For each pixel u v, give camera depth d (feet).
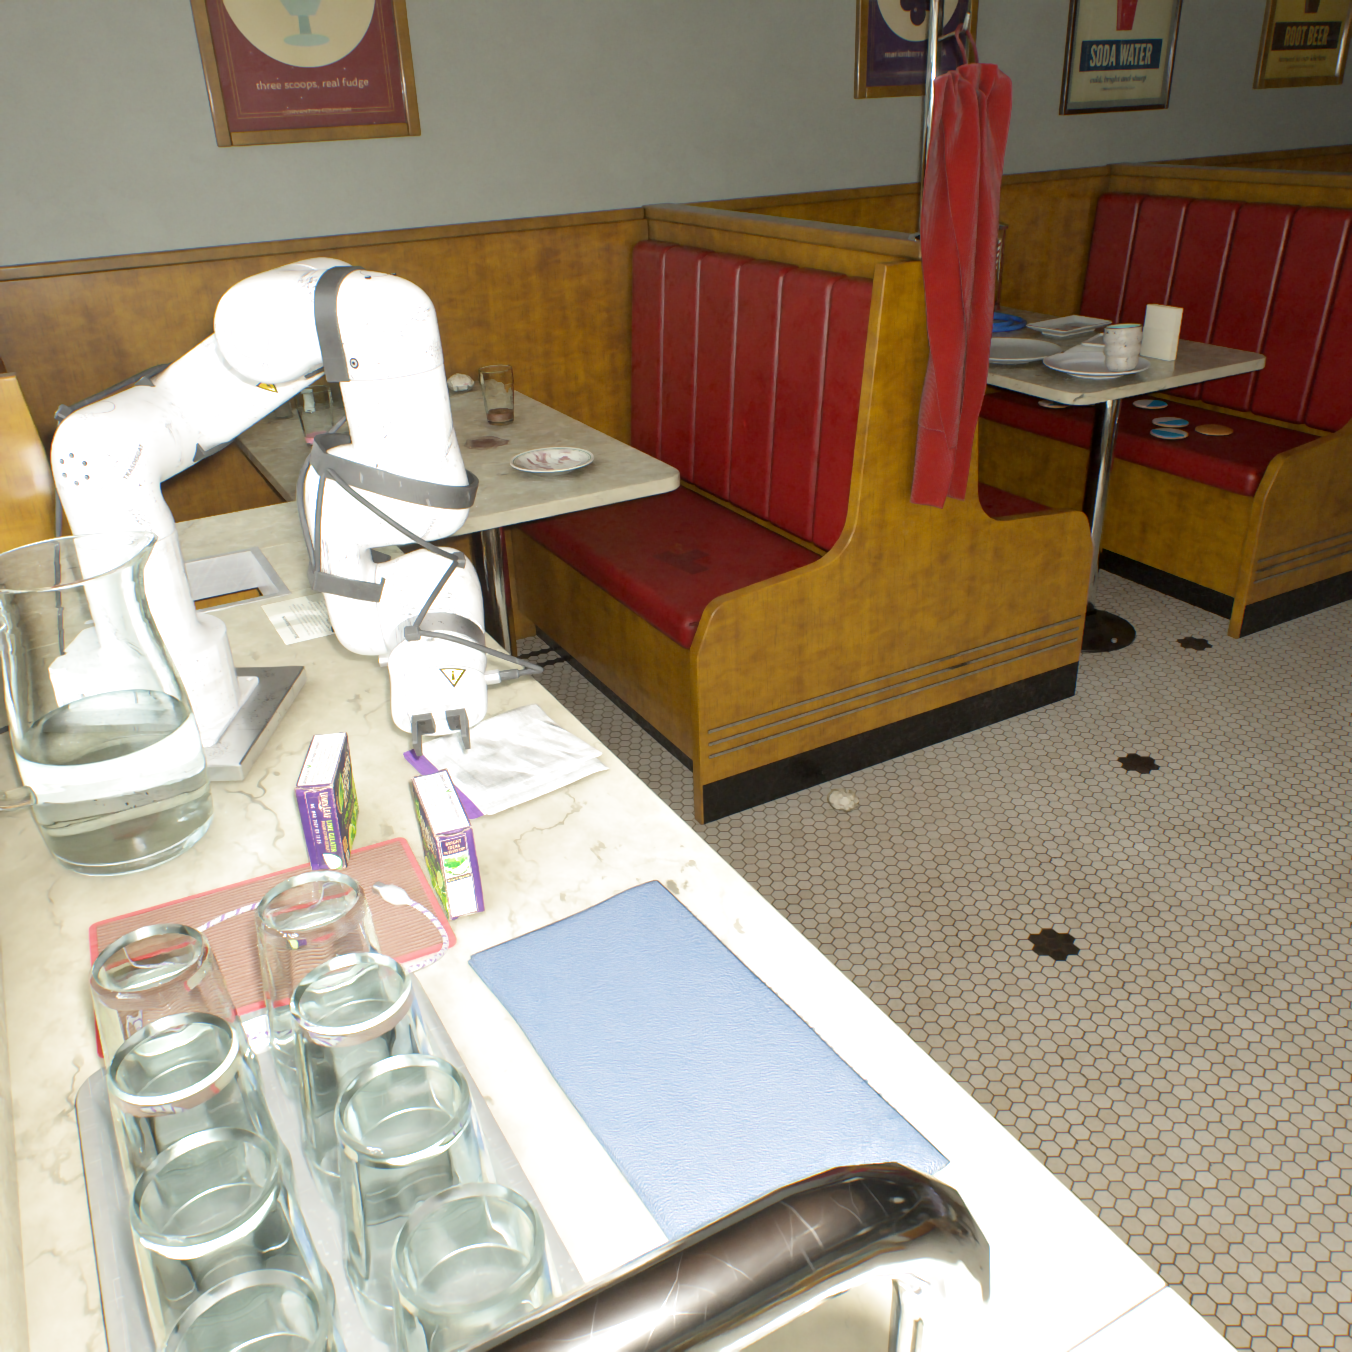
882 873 7.705
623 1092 2.211
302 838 3.040
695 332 9.569
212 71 8.230
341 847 2.871
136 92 8.120
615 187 10.033
